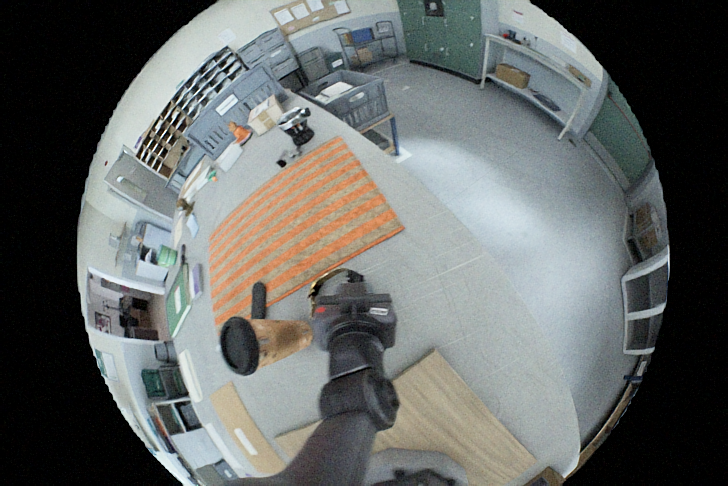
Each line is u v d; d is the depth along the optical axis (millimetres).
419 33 1265
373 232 332
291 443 229
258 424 268
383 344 171
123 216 1050
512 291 248
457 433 185
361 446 58
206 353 361
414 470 144
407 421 213
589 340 578
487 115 1296
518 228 968
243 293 370
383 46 1955
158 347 1127
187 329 412
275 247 380
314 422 249
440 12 710
